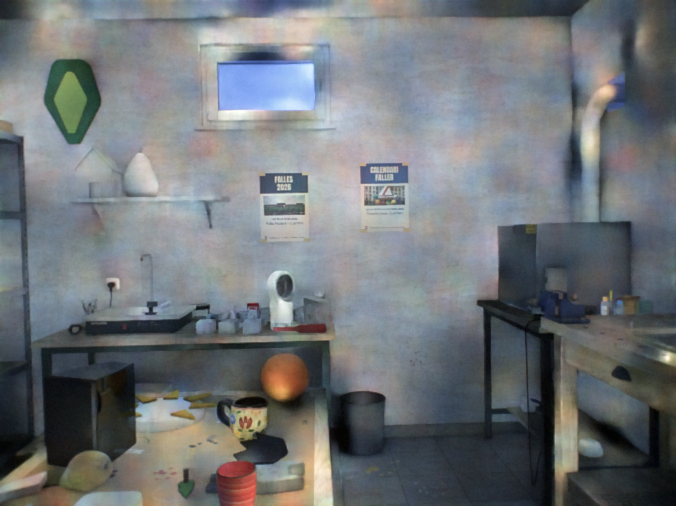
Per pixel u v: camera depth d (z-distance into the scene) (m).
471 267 3.419
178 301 3.363
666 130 2.498
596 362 2.053
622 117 2.852
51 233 3.324
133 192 3.125
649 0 2.604
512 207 3.417
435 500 2.614
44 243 3.324
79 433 1.188
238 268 3.369
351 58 3.355
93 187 3.260
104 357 3.357
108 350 2.740
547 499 2.505
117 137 3.320
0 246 3.316
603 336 1.949
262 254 3.372
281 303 2.867
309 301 2.913
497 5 3.208
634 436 2.803
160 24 3.309
